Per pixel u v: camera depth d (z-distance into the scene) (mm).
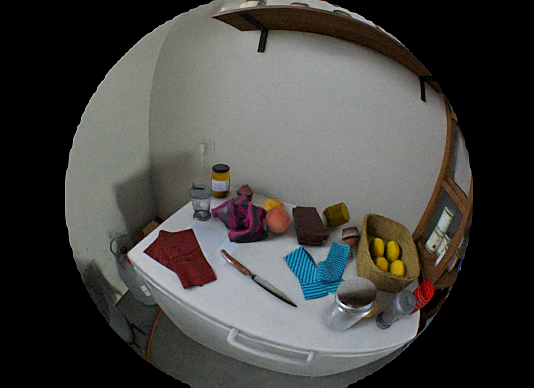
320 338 290
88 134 438
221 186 674
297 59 535
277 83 607
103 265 689
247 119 713
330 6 291
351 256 512
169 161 962
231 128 753
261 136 729
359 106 548
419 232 597
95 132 496
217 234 538
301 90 594
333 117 603
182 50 615
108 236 758
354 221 758
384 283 375
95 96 328
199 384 422
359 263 460
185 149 884
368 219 596
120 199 838
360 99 534
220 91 687
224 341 438
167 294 380
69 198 356
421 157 525
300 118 646
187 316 415
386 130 548
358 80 500
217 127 771
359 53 435
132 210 962
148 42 456
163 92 766
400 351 521
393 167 597
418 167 548
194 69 661
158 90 768
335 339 285
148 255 405
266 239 554
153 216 1186
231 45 564
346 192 715
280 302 372
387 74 435
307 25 379
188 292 351
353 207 732
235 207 594
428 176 539
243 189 686
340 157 662
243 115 710
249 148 770
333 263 492
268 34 502
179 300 350
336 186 719
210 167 881
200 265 417
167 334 758
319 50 488
